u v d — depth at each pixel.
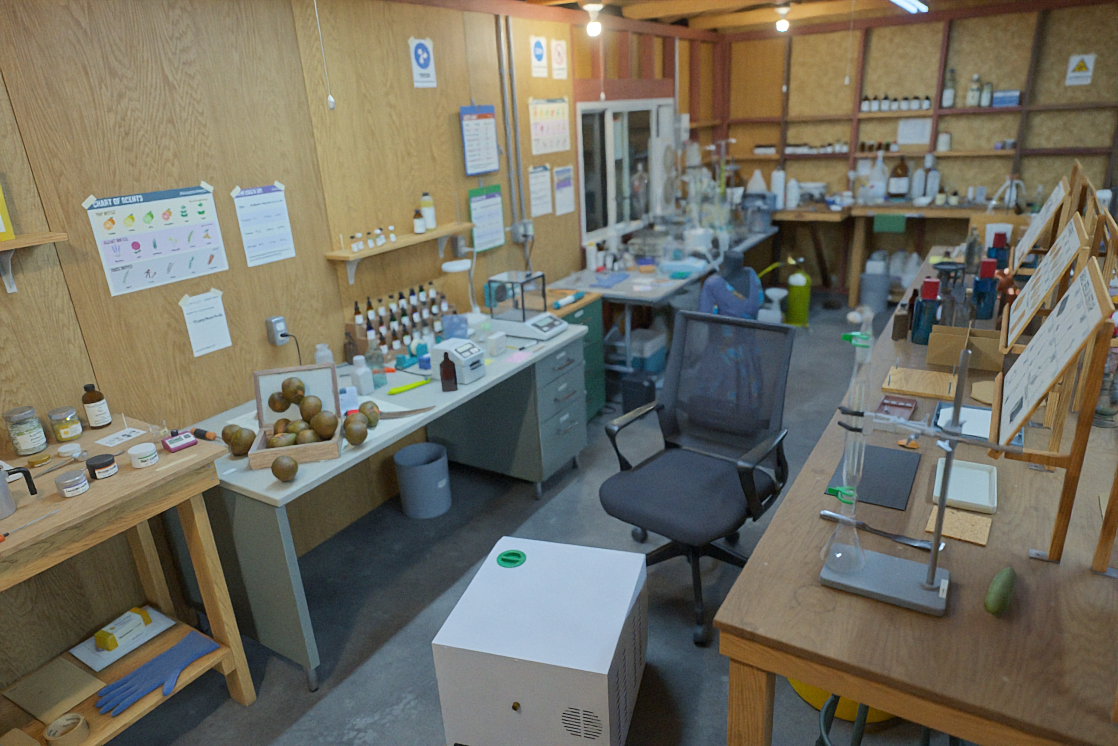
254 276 2.689
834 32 6.007
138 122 2.259
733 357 2.645
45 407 2.148
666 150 5.607
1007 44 5.430
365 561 3.012
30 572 1.659
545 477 3.328
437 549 3.065
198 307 2.516
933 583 1.282
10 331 2.044
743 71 6.489
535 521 3.230
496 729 1.935
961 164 5.842
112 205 2.227
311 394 2.388
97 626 2.374
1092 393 1.238
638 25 4.985
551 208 4.367
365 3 2.950
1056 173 5.534
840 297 6.464
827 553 1.428
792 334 2.482
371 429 2.426
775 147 6.561
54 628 2.259
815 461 1.788
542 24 4.021
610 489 2.554
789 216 5.712
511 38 3.770
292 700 2.307
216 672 2.446
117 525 1.816
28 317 2.077
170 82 2.326
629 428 4.102
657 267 4.660
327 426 2.219
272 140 2.673
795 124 6.406
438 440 3.610
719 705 2.188
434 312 3.351
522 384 3.189
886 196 6.114
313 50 2.769
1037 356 1.478
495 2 3.649
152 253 2.353
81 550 1.750
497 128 3.808
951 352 2.331
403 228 3.319
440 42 3.353
